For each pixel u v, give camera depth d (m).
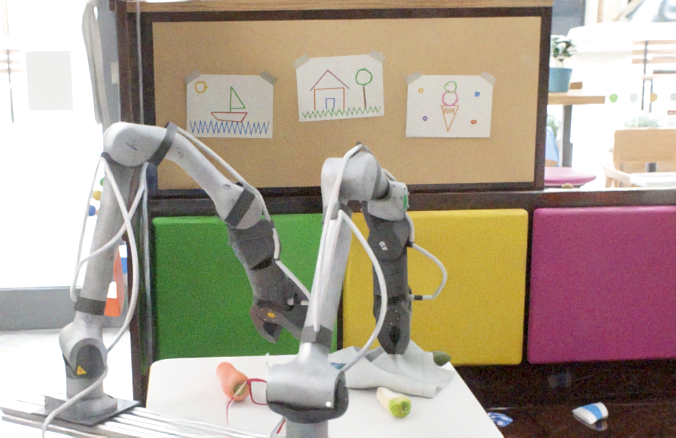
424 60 2.924
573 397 3.131
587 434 2.889
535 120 2.977
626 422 2.966
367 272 2.973
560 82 5.073
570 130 5.208
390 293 2.196
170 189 2.970
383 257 2.150
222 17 2.874
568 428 2.930
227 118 2.929
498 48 2.927
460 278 2.991
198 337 2.991
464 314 3.015
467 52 2.925
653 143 5.221
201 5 2.864
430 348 3.032
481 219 2.956
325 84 2.922
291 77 2.917
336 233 1.837
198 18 2.871
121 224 1.987
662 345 3.065
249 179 2.973
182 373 2.353
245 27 2.881
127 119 2.424
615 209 2.975
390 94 2.940
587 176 4.760
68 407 2.000
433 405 2.149
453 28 2.909
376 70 2.920
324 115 2.941
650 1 22.039
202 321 2.981
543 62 2.944
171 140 1.966
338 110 2.940
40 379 4.788
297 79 2.915
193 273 2.949
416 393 2.183
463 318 3.017
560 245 2.984
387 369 2.256
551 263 2.994
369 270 2.972
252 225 2.044
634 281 3.018
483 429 2.027
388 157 2.979
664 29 21.773
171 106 2.918
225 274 2.954
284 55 2.902
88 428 1.988
